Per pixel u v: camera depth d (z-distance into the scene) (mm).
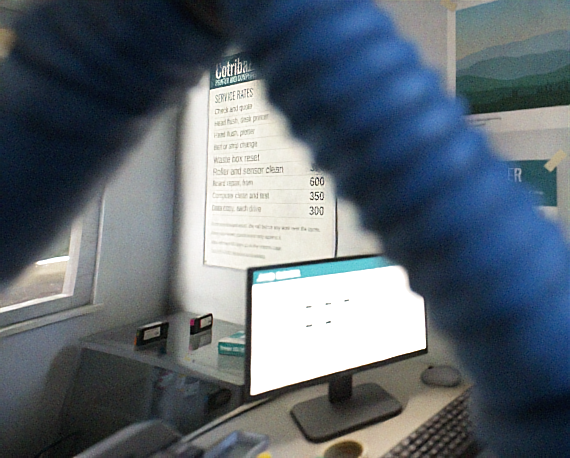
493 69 1253
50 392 1792
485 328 222
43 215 332
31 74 286
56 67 280
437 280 222
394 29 266
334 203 1545
